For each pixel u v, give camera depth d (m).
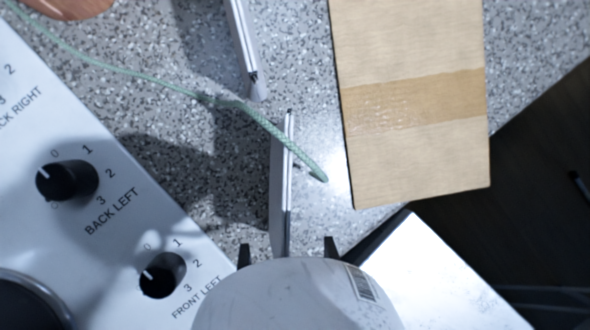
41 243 0.243
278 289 0.077
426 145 0.258
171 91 0.239
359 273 0.089
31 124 0.229
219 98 0.243
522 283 1.333
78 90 0.234
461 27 0.245
